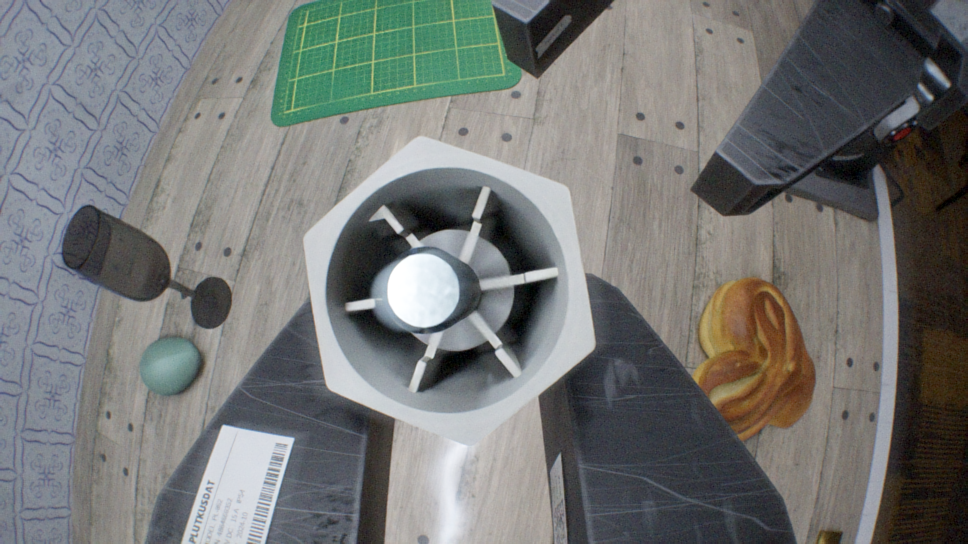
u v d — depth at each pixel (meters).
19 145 0.314
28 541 0.321
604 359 0.088
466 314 0.062
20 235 0.342
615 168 0.500
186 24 0.540
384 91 0.537
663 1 0.565
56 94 0.349
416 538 0.415
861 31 0.082
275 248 0.496
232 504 0.061
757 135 0.084
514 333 0.107
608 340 0.092
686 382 0.084
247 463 0.067
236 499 0.061
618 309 0.098
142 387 0.463
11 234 0.327
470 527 0.416
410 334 0.101
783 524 0.061
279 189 0.514
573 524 0.071
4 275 0.323
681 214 0.483
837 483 0.397
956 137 1.450
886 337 0.436
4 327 0.327
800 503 0.396
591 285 0.104
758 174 0.083
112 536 0.413
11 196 0.318
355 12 0.578
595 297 0.101
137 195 0.531
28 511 0.335
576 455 0.072
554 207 0.068
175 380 0.420
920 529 1.051
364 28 0.568
